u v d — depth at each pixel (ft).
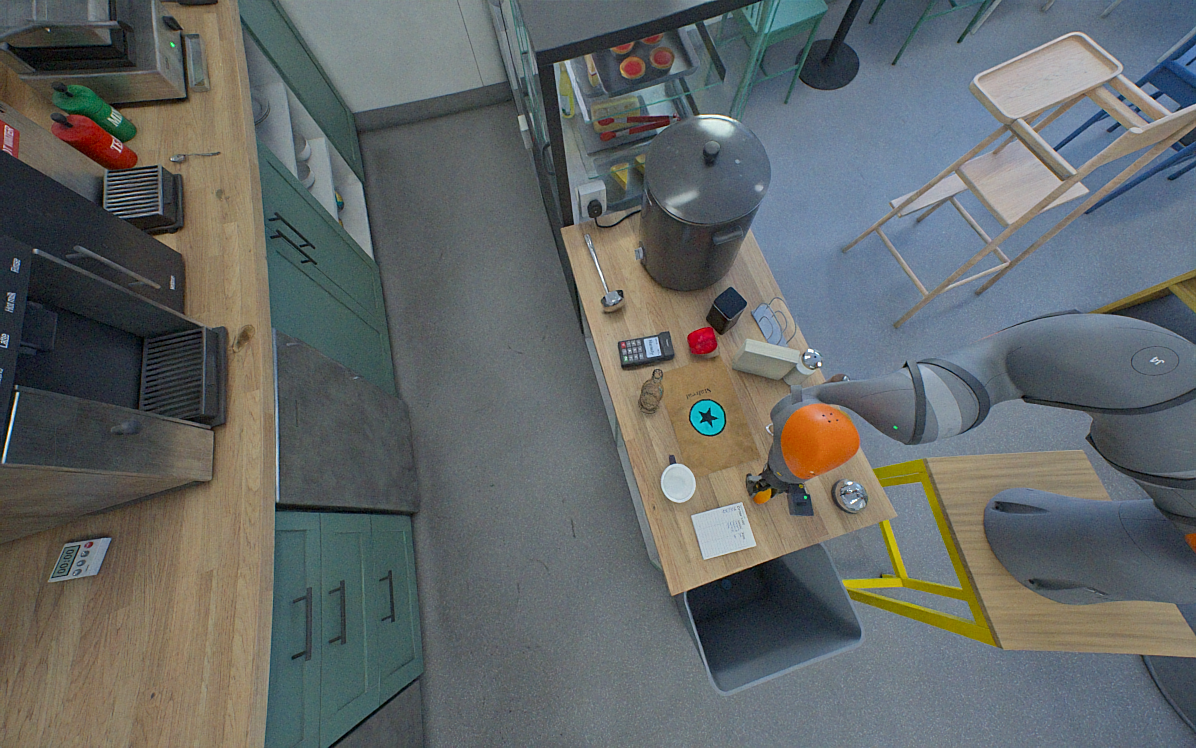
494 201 8.220
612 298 3.773
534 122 4.776
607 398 6.426
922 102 8.777
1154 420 2.035
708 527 3.325
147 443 3.153
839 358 7.008
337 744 3.869
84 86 4.626
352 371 5.098
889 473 3.995
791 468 2.588
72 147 4.207
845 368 6.948
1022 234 7.708
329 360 4.743
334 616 4.060
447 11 7.541
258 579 3.299
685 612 4.582
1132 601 3.233
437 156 8.597
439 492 6.372
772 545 3.305
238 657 3.141
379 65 7.920
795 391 2.602
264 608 3.281
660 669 5.580
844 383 2.529
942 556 6.012
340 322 5.601
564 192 4.030
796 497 2.701
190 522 3.448
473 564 6.029
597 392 6.870
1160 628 3.186
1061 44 5.498
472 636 5.739
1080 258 7.519
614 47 3.043
